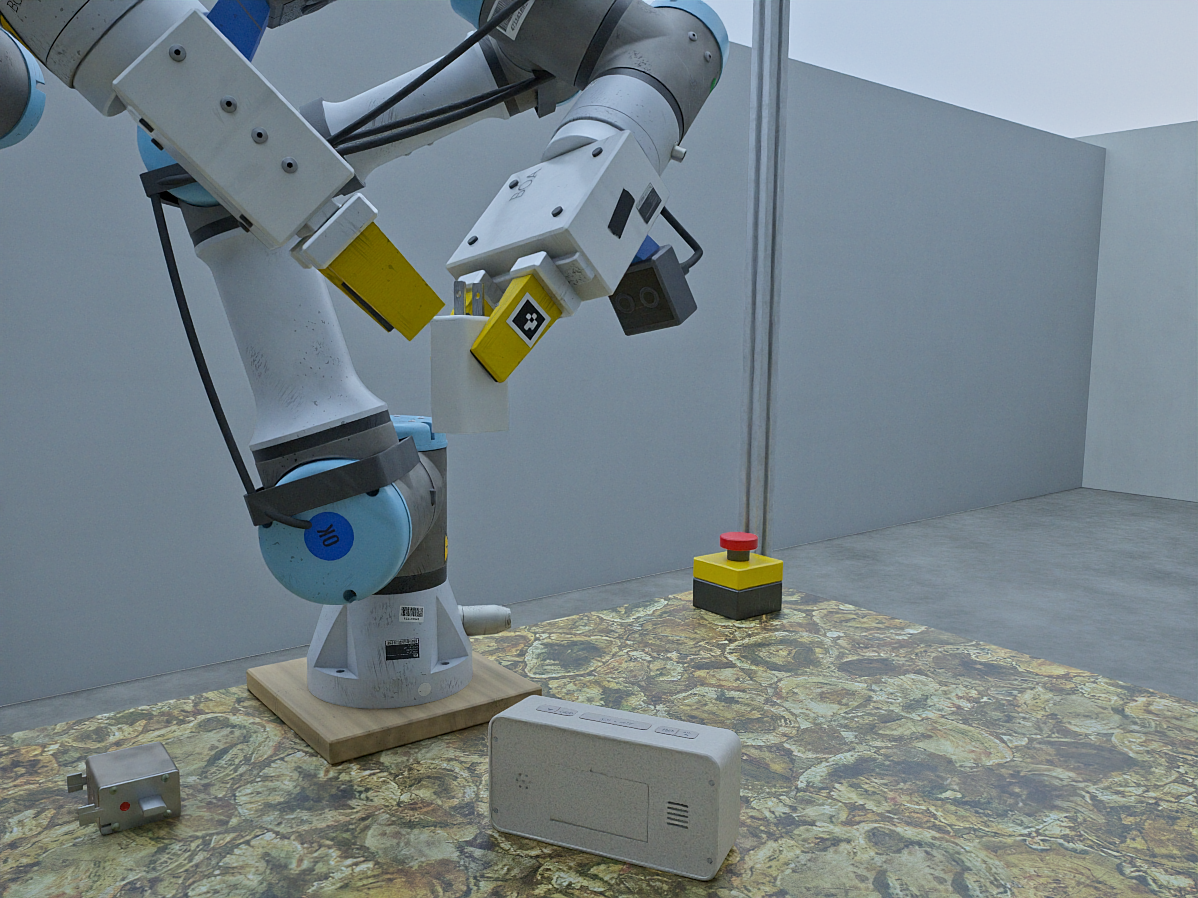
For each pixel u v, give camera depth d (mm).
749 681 822
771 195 1076
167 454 2906
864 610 1035
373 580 585
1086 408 6701
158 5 368
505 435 3670
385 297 407
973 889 517
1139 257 6384
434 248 3400
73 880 515
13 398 2637
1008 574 4304
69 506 2752
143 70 354
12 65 471
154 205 557
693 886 517
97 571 2816
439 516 740
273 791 618
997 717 749
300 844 555
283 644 3198
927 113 5167
